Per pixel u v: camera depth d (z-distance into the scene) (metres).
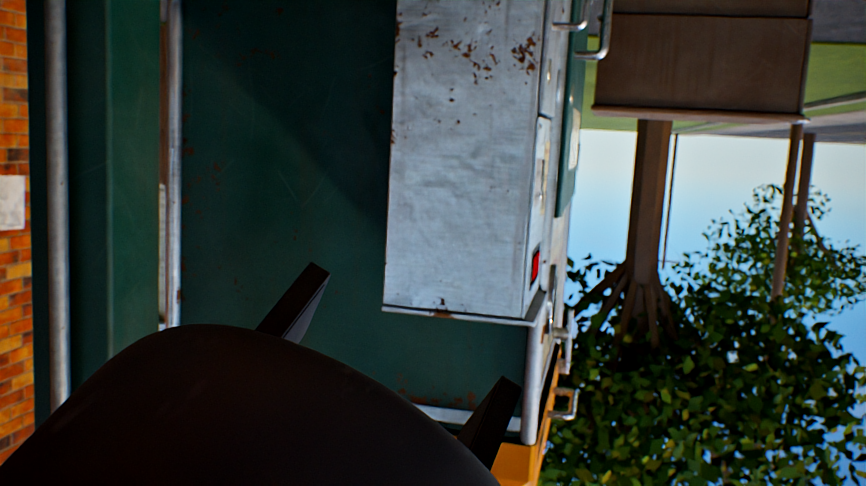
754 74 1.805
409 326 1.036
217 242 1.078
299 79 1.023
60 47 0.730
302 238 1.051
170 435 0.095
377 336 1.047
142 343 0.113
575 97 1.142
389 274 0.838
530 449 1.012
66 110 0.745
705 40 1.818
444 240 0.820
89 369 0.792
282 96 1.031
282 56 1.024
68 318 0.774
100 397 0.103
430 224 0.821
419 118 0.809
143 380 0.104
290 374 0.105
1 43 3.999
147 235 0.830
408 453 0.103
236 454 0.094
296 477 0.094
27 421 4.424
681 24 1.824
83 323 0.787
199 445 0.094
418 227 0.824
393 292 0.840
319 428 0.100
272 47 1.025
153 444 0.094
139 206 0.811
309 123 1.028
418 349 1.037
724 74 1.819
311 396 0.103
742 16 1.803
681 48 1.831
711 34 1.813
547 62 0.785
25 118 4.207
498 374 1.019
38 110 0.765
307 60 1.017
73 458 0.094
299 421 0.099
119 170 0.772
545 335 1.198
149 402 0.100
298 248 1.054
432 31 0.794
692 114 1.841
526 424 1.009
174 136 1.061
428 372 1.039
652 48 1.844
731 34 1.804
